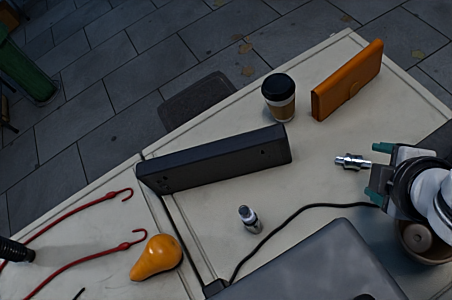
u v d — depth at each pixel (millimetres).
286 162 621
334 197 573
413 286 467
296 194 595
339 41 748
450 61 1454
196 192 652
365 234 528
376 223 531
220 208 622
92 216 691
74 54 2327
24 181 1830
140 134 1743
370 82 666
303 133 651
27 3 3189
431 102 607
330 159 609
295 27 1828
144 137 1725
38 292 635
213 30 2001
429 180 262
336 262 347
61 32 2569
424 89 624
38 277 653
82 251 655
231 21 2000
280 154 589
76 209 702
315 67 723
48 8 2920
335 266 345
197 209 633
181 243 616
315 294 337
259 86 742
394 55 1557
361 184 570
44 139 1955
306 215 571
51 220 717
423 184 271
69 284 626
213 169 600
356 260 342
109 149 1754
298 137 650
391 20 1674
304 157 626
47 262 665
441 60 1470
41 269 661
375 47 592
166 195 667
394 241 508
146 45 2113
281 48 1773
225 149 562
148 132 1734
